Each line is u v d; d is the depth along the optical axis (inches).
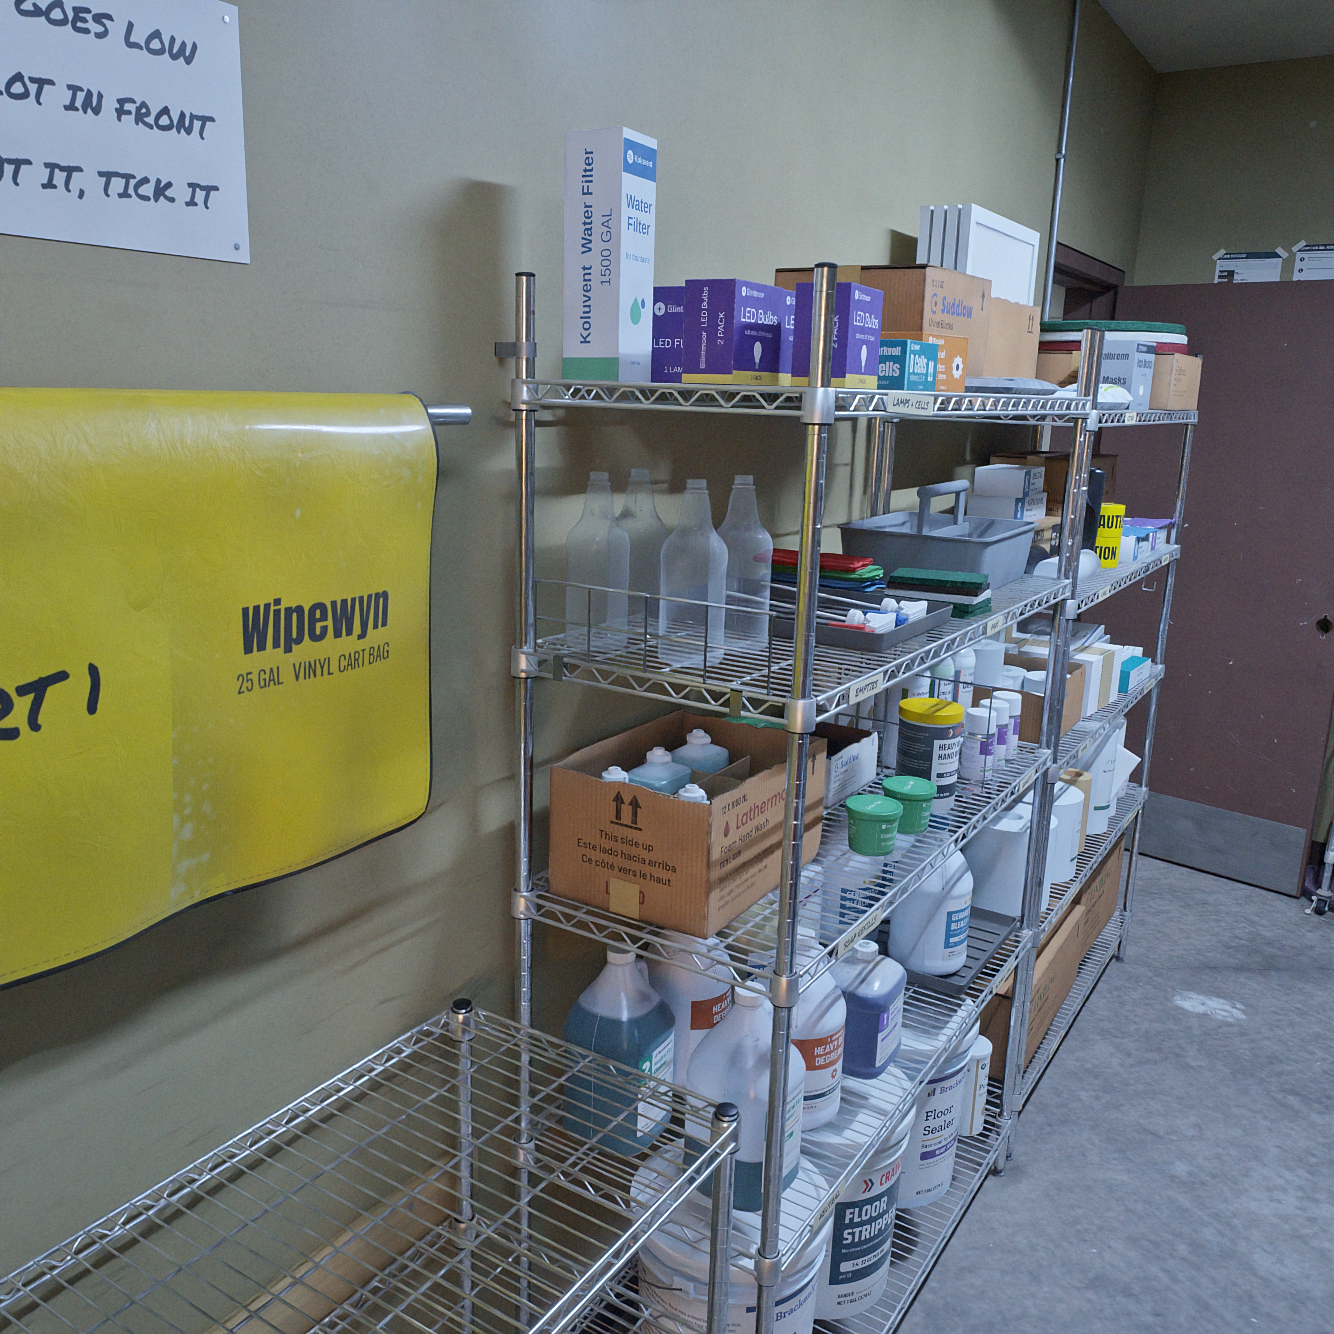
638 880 62.29
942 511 121.24
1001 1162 104.31
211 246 45.95
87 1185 47.61
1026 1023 103.77
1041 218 134.64
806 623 53.26
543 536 66.29
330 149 50.11
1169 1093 118.17
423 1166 65.61
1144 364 111.10
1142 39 154.96
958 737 80.02
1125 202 166.09
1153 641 173.53
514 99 59.09
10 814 38.02
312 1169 58.29
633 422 72.08
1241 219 168.16
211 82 44.92
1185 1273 93.82
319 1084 57.82
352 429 47.91
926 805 75.88
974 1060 99.05
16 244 39.83
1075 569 94.47
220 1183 53.46
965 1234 97.42
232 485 43.17
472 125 56.91
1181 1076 121.22
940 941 89.37
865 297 56.23
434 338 56.89
